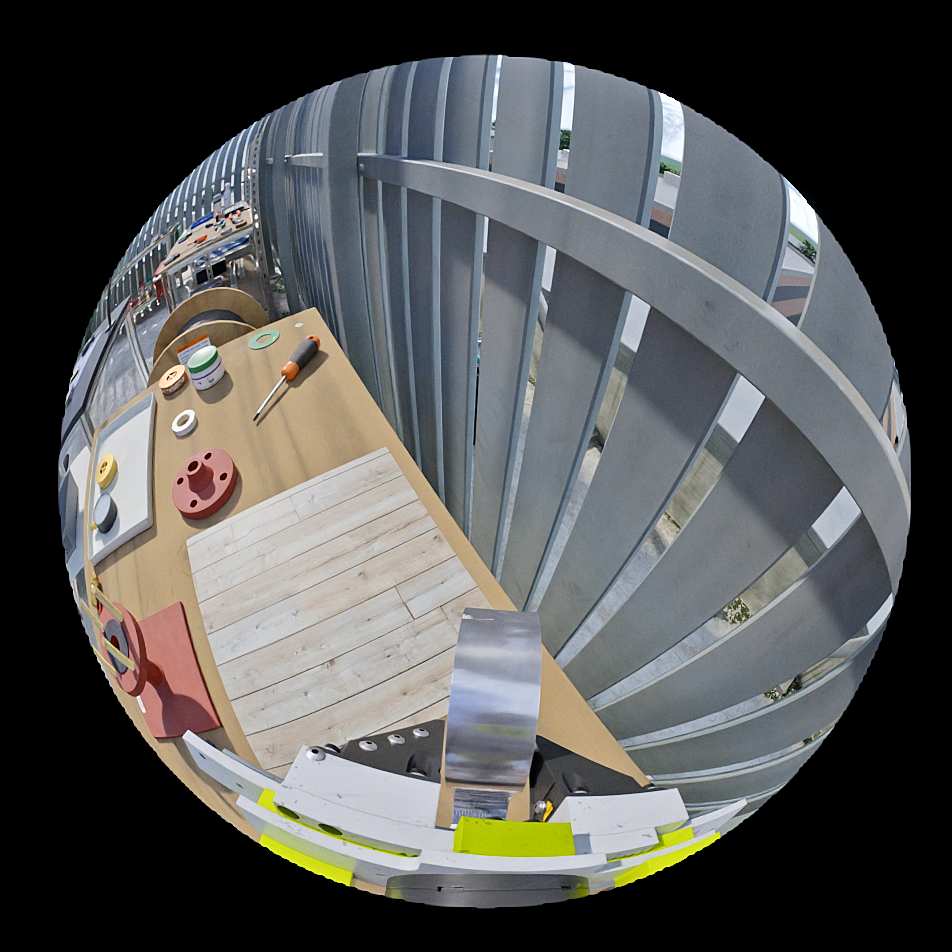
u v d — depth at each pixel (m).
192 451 0.546
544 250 0.391
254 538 0.465
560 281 0.378
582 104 0.214
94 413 1.758
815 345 0.180
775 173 0.112
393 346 0.903
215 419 0.590
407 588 0.444
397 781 0.094
